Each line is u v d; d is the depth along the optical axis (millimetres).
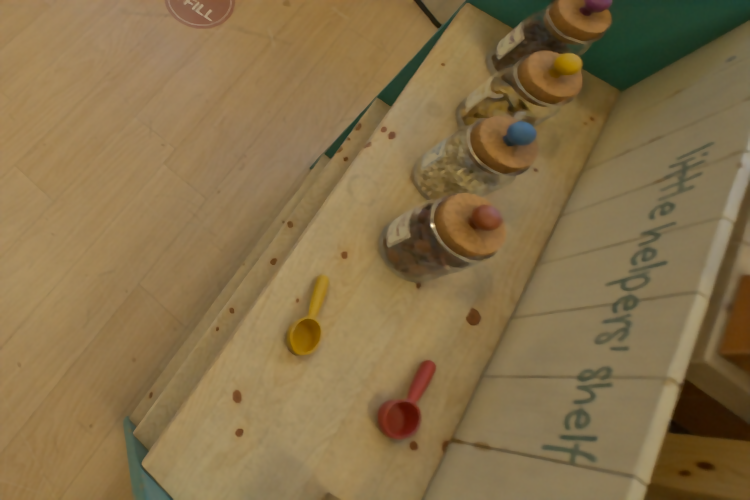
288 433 484
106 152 1312
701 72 530
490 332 524
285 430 485
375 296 539
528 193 590
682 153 472
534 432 404
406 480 469
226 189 1272
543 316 489
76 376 1088
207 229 1228
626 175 524
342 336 522
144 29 1481
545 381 430
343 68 1429
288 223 850
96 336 1122
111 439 1038
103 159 1304
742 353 348
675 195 444
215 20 1496
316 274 548
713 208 398
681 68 567
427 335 523
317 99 1385
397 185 593
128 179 1281
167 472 470
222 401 495
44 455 1026
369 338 521
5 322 1133
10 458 1023
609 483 324
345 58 1443
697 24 552
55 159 1303
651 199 467
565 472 356
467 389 502
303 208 862
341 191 589
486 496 403
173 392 741
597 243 492
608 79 653
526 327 500
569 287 484
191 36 1471
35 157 1305
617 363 379
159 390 984
